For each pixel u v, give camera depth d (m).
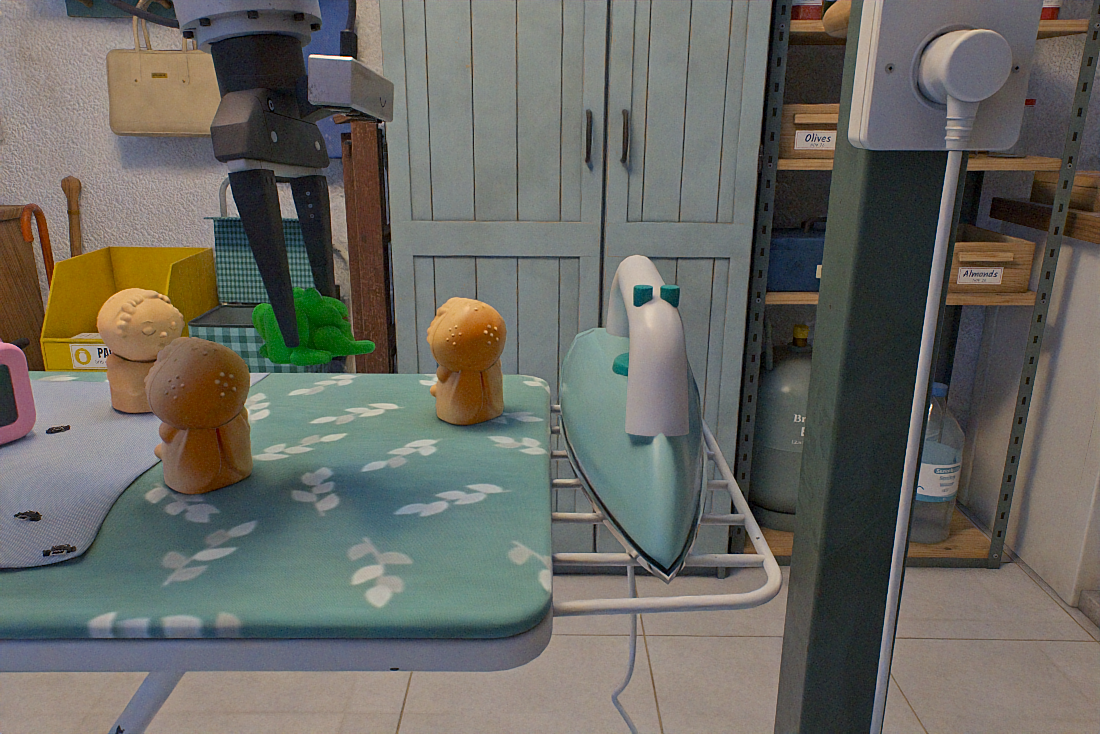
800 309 2.397
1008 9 0.446
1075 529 1.977
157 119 2.117
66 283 2.111
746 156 1.768
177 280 2.102
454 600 0.415
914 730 1.601
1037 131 2.254
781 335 2.421
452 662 0.406
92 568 0.443
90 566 0.445
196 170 2.281
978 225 2.327
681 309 1.872
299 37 0.488
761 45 1.704
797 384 2.100
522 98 1.739
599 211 1.802
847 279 0.523
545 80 1.728
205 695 1.679
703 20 1.695
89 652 0.404
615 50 1.706
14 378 0.593
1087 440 1.943
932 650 1.835
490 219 1.812
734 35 1.703
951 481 2.126
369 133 1.807
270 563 0.448
